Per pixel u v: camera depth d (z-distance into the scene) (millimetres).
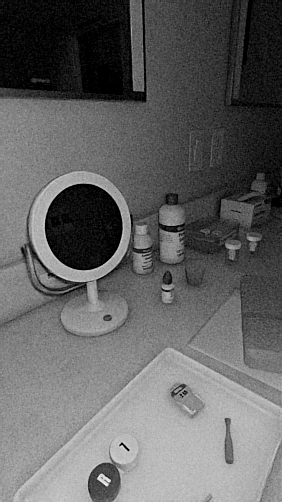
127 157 645
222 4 747
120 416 333
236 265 680
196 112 786
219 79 825
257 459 286
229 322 489
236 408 338
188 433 312
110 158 610
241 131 1002
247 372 390
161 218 663
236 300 548
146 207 737
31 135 476
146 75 622
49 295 561
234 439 305
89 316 488
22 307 524
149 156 696
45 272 540
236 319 495
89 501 259
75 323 478
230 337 455
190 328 479
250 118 1026
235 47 805
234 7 774
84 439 308
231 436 308
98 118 562
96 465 286
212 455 291
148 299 562
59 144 516
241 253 740
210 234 822
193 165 833
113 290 596
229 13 778
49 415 342
